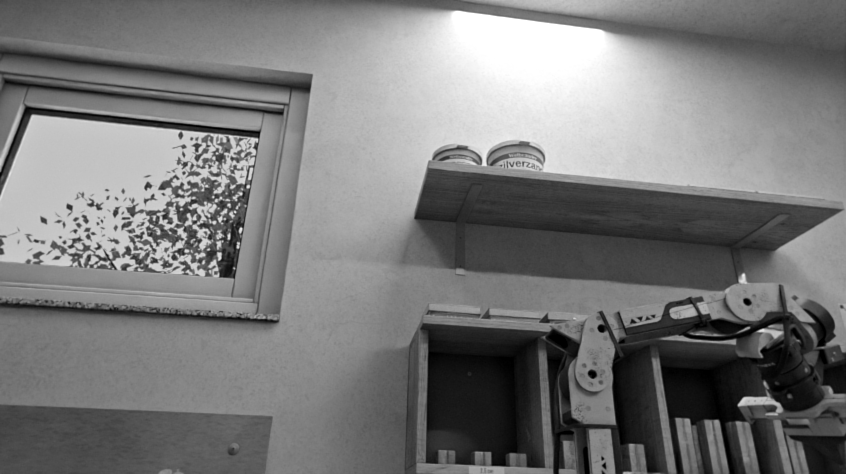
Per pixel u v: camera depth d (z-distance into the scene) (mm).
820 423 784
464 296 1284
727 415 1217
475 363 1218
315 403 1144
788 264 1444
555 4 1663
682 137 1568
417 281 1283
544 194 1231
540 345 1086
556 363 1244
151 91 1462
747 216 1297
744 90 1675
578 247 1378
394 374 1190
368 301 1247
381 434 1138
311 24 1547
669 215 1301
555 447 770
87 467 1015
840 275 1452
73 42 1415
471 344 1152
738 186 1525
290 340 1189
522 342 1130
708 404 1254
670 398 1248
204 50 1461
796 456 1100
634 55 1671
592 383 743
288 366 1166
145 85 1458
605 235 1399
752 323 797
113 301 1225
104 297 1226
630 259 1385
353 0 1604
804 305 814
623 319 780
